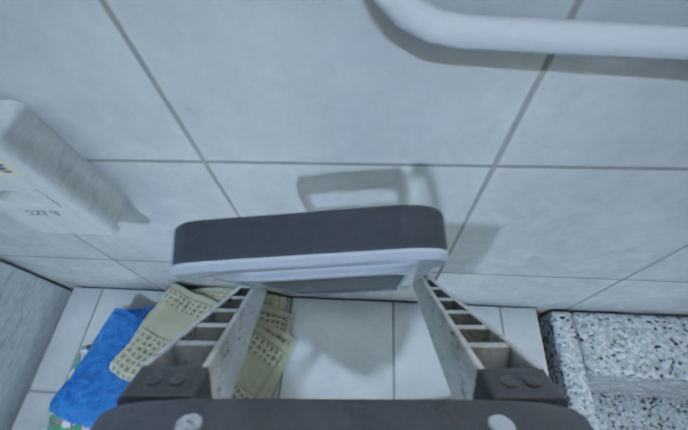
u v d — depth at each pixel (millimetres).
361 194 277
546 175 242
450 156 231
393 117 204
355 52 169
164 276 491
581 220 290
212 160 251
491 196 268
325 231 91
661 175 234
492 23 131
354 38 163
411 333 496
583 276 395
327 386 470
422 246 88
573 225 298
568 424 84
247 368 454
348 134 219
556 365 481
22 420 472
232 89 194
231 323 137
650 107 186
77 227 286
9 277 480
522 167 236
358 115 205
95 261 455
